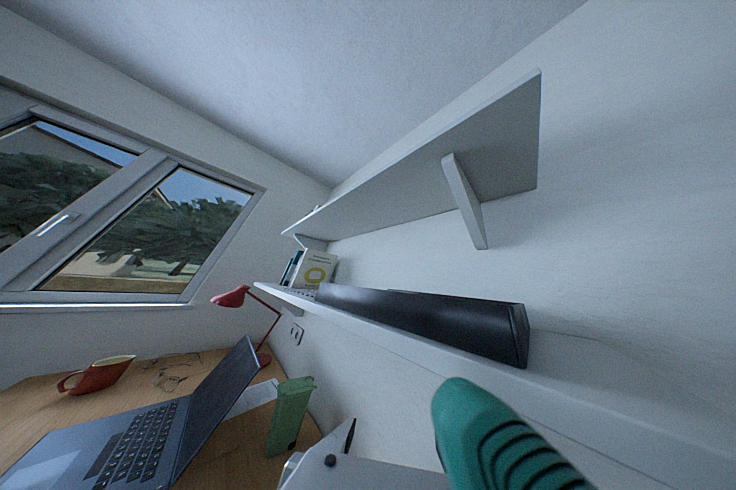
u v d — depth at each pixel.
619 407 0.067
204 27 0.587
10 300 0.533
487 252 0.344
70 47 0.669
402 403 0.326
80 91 0.666
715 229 0.186
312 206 1.355
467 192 0.292
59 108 0.661
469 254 0.368
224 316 0.842
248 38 0.603
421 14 0.512
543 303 0.254
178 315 0.734
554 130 0.362
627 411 0.065
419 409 0.302
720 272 0.174
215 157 0.947
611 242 0.235
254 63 0.673
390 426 0.322
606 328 0.206
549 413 0.073
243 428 0.402
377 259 0.590
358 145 1.019
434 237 0.457
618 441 0.061
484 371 0.094
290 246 1.158
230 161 0.997
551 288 0.255
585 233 0.257
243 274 0.933
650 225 0.218
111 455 0.310
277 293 0.442
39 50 0.619
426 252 0.453
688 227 0.199
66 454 0.305
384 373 0.379
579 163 0.303
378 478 0.071
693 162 0.217
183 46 0.643
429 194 0.390
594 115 0.322
